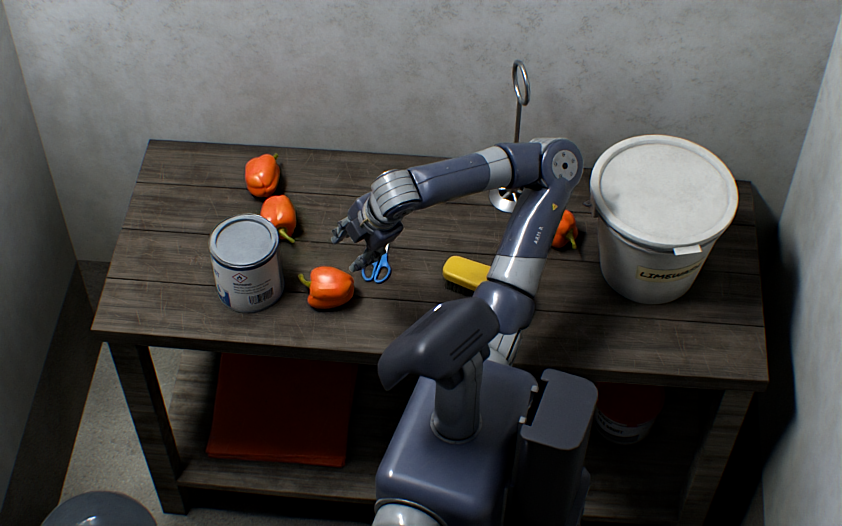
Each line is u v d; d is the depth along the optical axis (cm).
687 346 245.8
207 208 267.1
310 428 304.8
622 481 299.1
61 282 306.0
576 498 212.0
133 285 254.4
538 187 226.5
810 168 255.9
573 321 249.5
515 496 204.6
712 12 239.1
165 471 295.1
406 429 203.5
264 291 246.8
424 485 197.3
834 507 217.7
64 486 316.1
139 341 249.2
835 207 234.2
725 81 252.4
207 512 312.3
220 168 274.2
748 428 299.1
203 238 262.1
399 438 202.7
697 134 264.6
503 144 221.2
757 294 253.8
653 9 240.2
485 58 254.1
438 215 266.1
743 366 242.9
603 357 244.2
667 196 239.7
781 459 262.1
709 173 243.5
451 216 266.0
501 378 209.5
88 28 256.2
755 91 253.6
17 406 280.3
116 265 257.6
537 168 221.8
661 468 301.2
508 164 219.2
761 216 282.0
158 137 279.9
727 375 241.6
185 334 247.1
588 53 250.5
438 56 254.9
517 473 200.1
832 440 223.6
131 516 292.0
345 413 307.5
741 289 254.5
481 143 272.8
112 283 254.7
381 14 247.7
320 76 261.9
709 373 241.9
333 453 300.6
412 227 264.1
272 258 242.4
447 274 250.1
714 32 242.9
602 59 251.3
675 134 265.2
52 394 304.3
